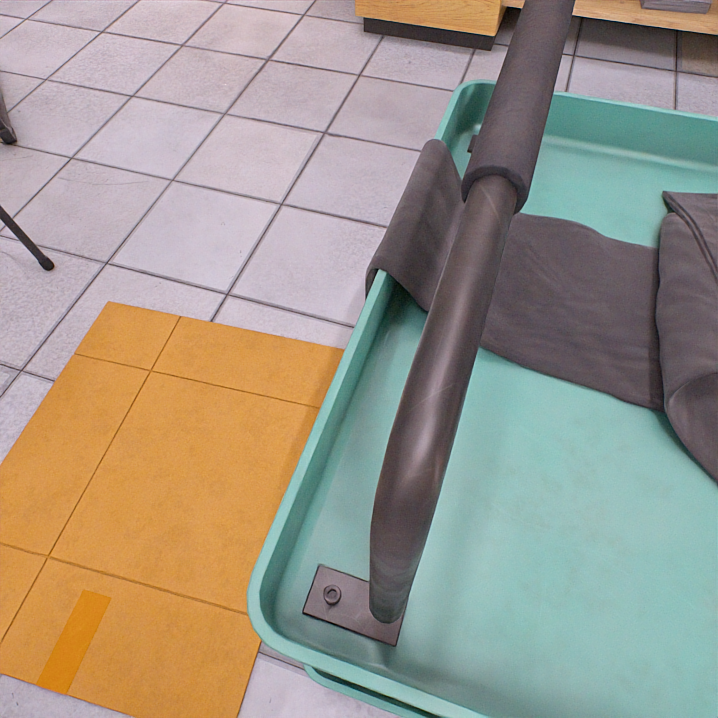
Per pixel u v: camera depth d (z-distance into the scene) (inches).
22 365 42.53
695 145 17.37
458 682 9.92
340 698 30.06
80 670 30.77
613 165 17.97
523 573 10.95
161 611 32.41
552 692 9.82
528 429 12.71
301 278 47.17
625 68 64.98
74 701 30.14
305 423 39.18
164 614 32.32
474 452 12.41
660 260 14.89
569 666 10.04
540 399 13.15
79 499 36.32
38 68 66.61
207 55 67.81
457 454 12.39
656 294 14.69
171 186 54.11
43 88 64.15
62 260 48.71
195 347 42.99
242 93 63.06
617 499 11.76
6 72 66.21
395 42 68.99
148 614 32.33
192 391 40.77
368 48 68.26
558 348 13.75
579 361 13.52
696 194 16.88
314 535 11.42
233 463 37.55
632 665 10.04
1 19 73.62
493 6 61.35
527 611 10.56
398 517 5.28
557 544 11.26
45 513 35.78
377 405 13.11
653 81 63.38
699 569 10.95
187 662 30.92
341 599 10.61
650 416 12.86
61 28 72.04
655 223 16.44
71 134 59.08
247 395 40.52
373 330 13.56
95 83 64.61
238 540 34.66
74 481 36.97
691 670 9.98
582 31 69.93
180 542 34.63
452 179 15.96
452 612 10.57
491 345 13.63
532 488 11.92
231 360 42.27
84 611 32.45
